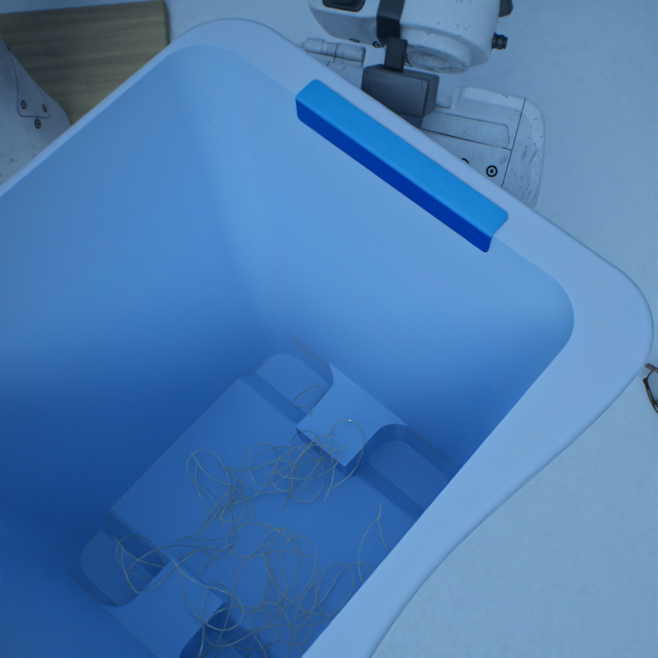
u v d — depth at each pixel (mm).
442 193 374
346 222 457
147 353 550
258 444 666
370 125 385
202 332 591
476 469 334
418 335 507
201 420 673
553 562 661
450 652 637
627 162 788
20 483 526
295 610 626
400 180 383
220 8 837
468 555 662
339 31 604
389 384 607
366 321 545
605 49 831
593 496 680
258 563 637
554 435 340
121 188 430
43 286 429
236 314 615
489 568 659
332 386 657
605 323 357
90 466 583
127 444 606
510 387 466
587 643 641
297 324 644
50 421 510
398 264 453
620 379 349
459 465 626
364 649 310
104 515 648
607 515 675
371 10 555
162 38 808
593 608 650
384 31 559
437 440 629
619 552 665
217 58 409
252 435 670
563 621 647
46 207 397
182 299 543
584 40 835
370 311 528
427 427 622
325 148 411
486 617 646
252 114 436
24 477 525
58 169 388
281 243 542
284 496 654
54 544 605
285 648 616
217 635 634
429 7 543
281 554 637
